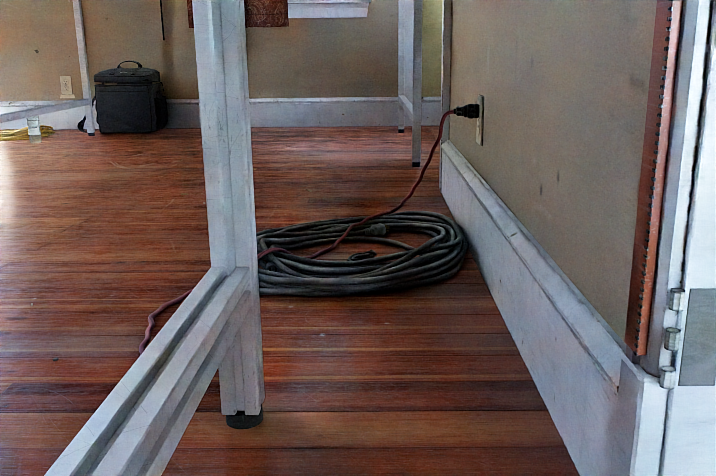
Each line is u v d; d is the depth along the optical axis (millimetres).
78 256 1703
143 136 4094
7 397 1009
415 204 2234
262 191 2463
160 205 2257
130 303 1382
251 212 872
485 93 1595
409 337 1207
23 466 840
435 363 1106
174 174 2821
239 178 829
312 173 2811
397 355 1136
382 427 920
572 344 839
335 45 4379
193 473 824
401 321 1277
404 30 3982
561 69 958
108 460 453
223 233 849
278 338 1208
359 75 4427
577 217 889
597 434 747
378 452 863
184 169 2938
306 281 1374
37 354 1152
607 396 714
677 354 601
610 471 691
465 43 1923
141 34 4369
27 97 4478
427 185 2542
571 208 916
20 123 4502
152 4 4321
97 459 474
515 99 1265
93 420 503
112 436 502
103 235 1896
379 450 868
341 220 1905
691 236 572
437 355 1135
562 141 956
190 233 1907
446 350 1153
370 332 1229
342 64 4410
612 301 762
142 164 3081
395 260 1646
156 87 4304
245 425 918
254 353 890
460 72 2036
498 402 982
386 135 4019
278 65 4414
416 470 825
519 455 854
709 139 551
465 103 1934
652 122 583
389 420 937
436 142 1735
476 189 1593
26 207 2249
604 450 724
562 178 958
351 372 1078
